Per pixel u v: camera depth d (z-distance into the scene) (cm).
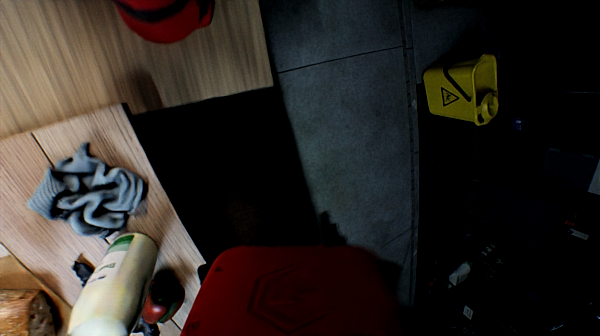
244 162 128.2
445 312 355.3
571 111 196.7
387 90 157.3
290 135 135.6
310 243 166.3
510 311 241.6
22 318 28.9
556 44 263.2
